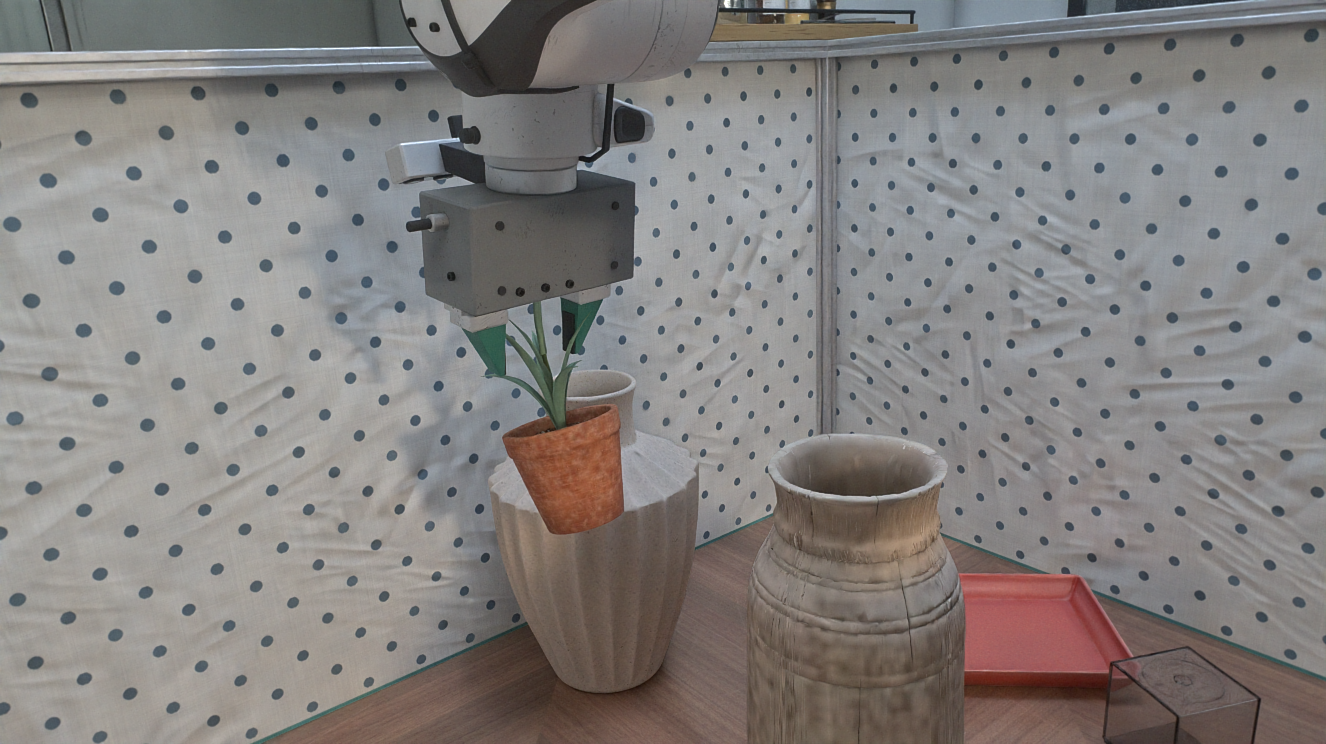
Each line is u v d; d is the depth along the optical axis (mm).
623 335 1041
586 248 647
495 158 604
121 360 730
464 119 600
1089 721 835
